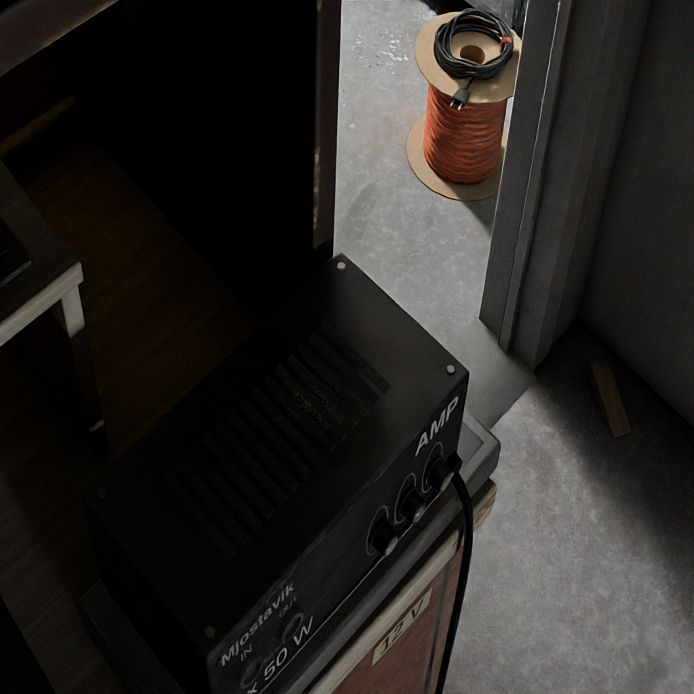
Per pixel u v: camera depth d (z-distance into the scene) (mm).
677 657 1701
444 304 2115
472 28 2234
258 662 503
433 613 691
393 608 595
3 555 595
